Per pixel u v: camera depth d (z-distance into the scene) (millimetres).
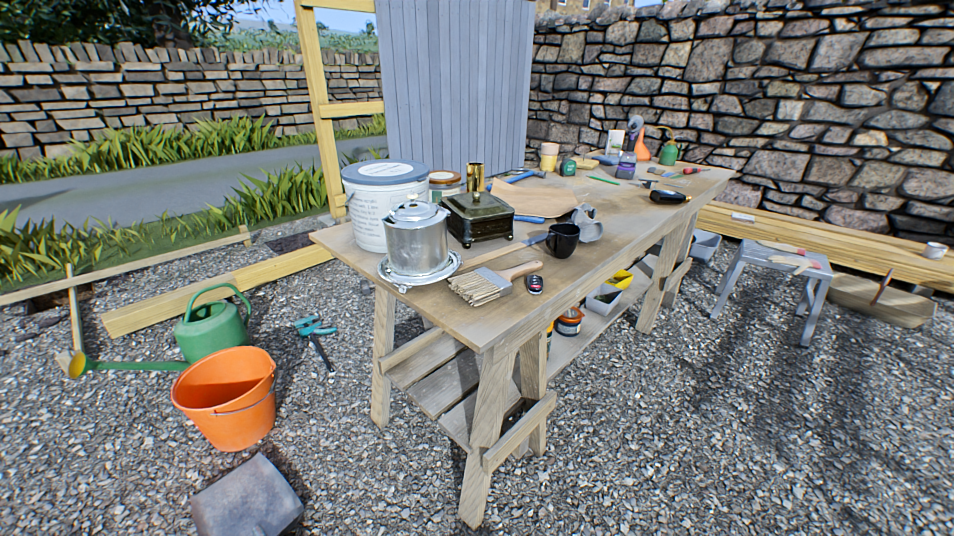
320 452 1340
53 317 1967
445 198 1095
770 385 1639
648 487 1240
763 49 2922
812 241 2553
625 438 1400
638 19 3441
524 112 4510
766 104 3008
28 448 1344
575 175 1686
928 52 2364
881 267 2348
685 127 3505
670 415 1498
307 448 1345
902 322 1995
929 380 1676
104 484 1230
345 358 1771
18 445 1357
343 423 1447
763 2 2827
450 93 3634
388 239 809
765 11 2830
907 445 1388
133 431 1412
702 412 1510
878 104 2598
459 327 708
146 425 1435
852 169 2784
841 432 1430
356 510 1167
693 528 1130
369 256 964
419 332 1941
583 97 4029
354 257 959
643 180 1496
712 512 1164
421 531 1117
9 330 1934
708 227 2972
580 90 4084
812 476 1278
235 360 1446
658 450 1359
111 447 1348
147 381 1623
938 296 2285
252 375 1480
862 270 2576
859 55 2599
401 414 1489
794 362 1767
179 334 1564
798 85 2847
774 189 3185
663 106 3516
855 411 1515
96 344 1832
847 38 2584
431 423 1453
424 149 3627
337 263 2597
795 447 1373
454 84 3620
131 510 1164
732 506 1181
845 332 1961
